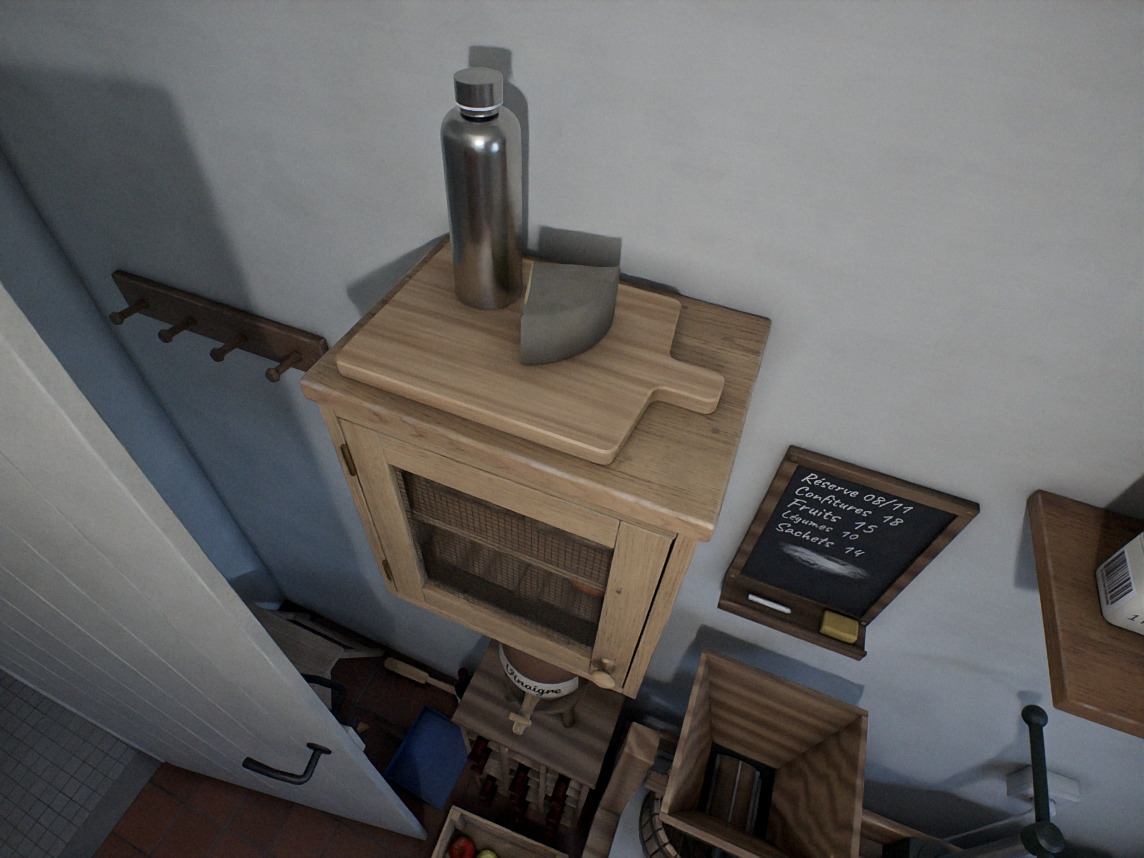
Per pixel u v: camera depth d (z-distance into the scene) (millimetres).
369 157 748
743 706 1102
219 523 1878
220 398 1371
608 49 558
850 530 853
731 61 526
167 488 1644
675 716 1609
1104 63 429
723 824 1039
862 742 988
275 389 1241
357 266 892
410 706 2105
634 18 533
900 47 473
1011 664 931
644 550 572
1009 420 654
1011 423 656
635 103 582
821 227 594
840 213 578
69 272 1230
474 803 1913
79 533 561
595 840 1477
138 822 1836
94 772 1921
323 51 673
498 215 565
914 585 894
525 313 545
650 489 518
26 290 1162
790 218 600
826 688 1201
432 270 688
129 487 470
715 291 689
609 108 595
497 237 581
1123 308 535
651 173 624
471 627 897
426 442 578
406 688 2145
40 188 1081
